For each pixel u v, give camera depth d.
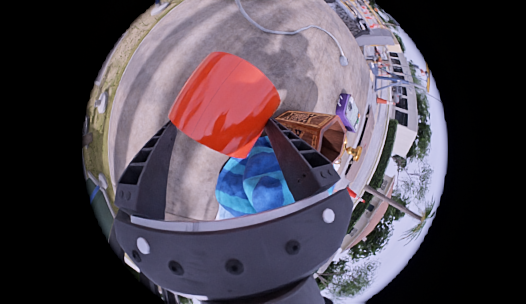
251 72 0.066
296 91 0.195
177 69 0.100
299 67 0.180
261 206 0.115
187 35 0.080
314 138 0.112
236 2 0.074
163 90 0.102
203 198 0.183
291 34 0.145
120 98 0.055
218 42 0.110
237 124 0.076
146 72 0.073
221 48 0.116
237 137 0.081
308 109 0.221
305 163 0.061
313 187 0.055
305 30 0.150
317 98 0.223
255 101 0.076
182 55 0.094
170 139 0.067
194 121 0.063
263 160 0.143
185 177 0.157
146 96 0.089
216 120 0.068
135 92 0.074
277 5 0.100
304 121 0.133
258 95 0.075
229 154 0.083
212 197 0.190
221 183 0.163
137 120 0.091
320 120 0.118
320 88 0.218
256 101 0.077
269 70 0.160
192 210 0.179
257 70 0.067
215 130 0.069
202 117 0.064
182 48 0.089
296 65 0.176
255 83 0.070
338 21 0.163
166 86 0.102
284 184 0.116
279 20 0.123
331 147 0.151
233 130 0.076
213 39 0.104
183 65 0.102
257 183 0.122
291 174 0.074
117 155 0.074
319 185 0.051
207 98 0.062
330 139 0.151
